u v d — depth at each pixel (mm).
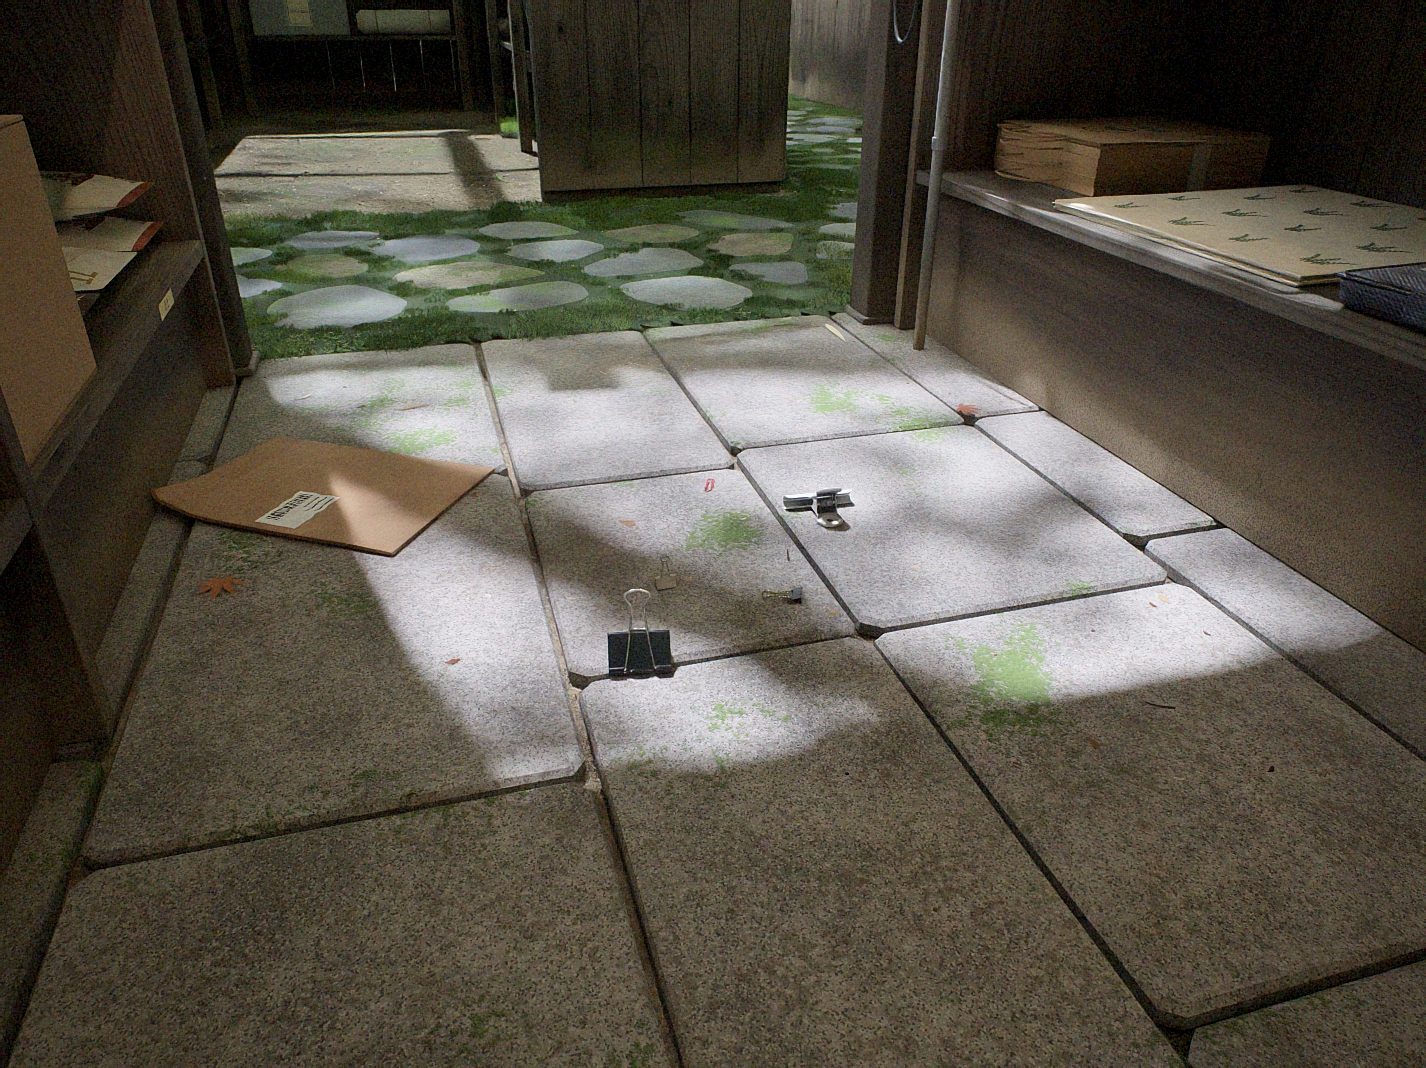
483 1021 553
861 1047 542
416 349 1570
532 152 3422
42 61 1195
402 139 3682
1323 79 1393
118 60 1215
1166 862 657
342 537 1022
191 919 612
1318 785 722
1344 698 821
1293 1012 562
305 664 843
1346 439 912
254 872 645
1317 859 660
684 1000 566
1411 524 861
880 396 1402
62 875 649
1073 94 1572
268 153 3359
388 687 816
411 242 2205
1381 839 676
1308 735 770
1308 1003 567
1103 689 819
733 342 1610
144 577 964
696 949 596
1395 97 1296
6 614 691
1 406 644
